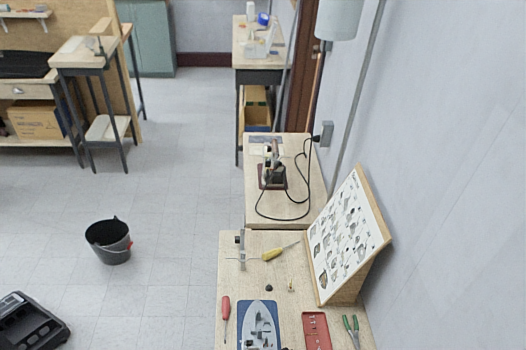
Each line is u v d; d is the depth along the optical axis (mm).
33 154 3534
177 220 2889
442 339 754
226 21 4674
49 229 2810
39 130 3157
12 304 2195
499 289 594
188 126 3928
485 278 627
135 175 3304
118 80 3230
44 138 3216
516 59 560
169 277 2489
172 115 4098
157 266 2557
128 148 3617
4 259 2595
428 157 811
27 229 2809
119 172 3335
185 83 4701
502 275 587
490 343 614
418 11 857
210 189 3167
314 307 1191
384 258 1043
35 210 2964
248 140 1910
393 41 990
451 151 726
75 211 2957
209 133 3828
